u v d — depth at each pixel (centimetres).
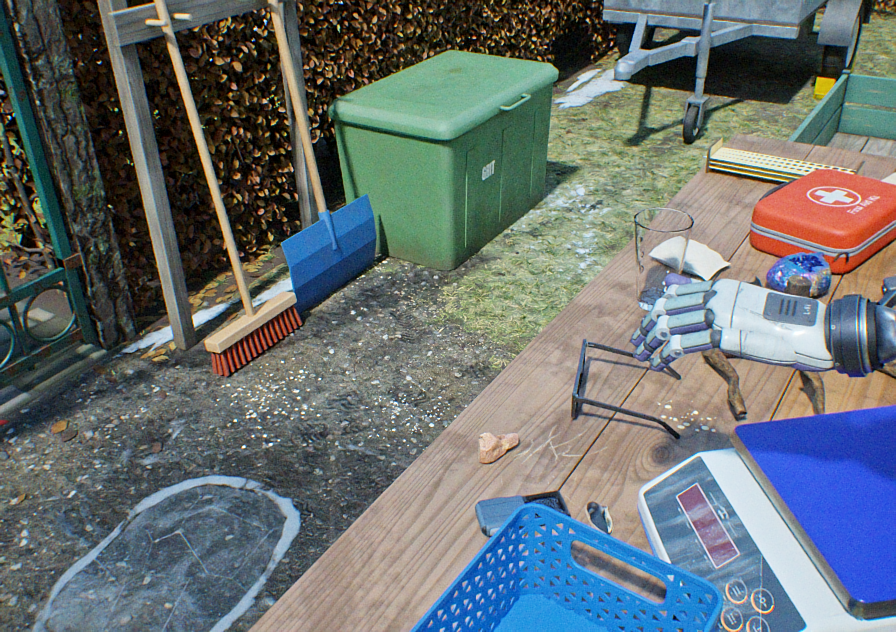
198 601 185.6
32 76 227.8
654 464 105.0
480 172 307.3
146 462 224.7
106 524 206.0
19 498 214.1
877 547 78.5
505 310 286.1
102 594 188.1
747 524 84.8
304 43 359.5
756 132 427.3
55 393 251.9
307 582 90.6
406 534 96.0
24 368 248.9
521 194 341.9
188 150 287.9
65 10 253.7
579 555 92.9
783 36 422.8
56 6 228.7
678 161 396.9
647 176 382.4
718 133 427.5
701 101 406.8
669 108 462.7
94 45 258.3
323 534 201.2
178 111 285.5
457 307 287.5
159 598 186.7
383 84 315.2
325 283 291.7
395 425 235.1
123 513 209.0
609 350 120.0
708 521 87.8
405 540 95.3
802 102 465.2
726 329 71.1
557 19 514.4
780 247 148.3
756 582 80.2
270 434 233.1
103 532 203.8
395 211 308.9
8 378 245.5
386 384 251.6
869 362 68.0
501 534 80.4
